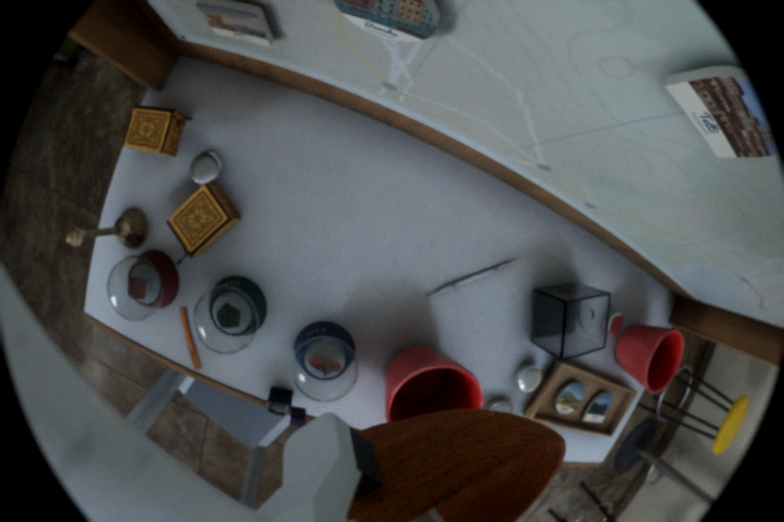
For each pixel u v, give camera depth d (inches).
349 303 16.50
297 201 15.43
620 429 21.77
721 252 9.07
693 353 70.32
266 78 14.19
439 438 3.35
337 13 6.97
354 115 15.32
